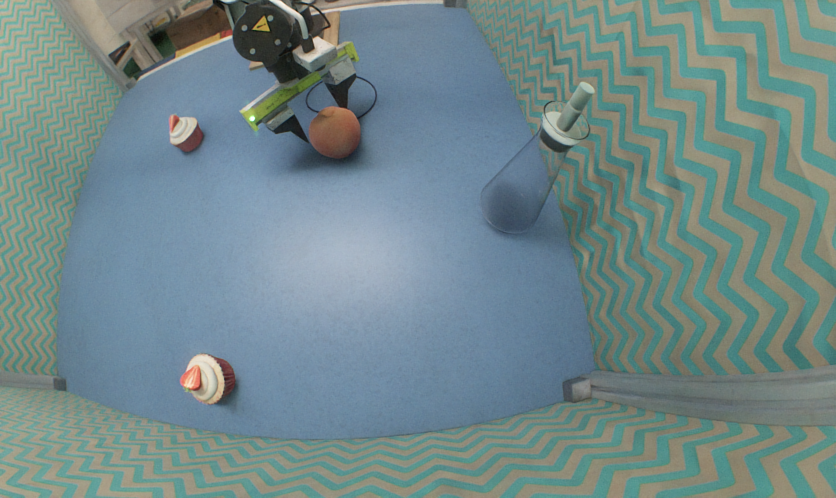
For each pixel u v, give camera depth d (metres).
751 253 0.109
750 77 0.074
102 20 1.150
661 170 0.198
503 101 0.472
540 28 0.329
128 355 0.328
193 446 0.234
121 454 0.152
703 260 0.160
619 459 0.137
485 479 0.173
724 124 0.115
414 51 0.518
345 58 0.345
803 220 0.058
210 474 0.175
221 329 0.350
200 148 0.449
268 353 0.342
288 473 0.204
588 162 0.315
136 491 0.104
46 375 0.256
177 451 0.208
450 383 0.333
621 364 0.276
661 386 0.181
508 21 0.414
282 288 0.369
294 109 0.468
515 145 0.440
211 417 0.310
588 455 0.161
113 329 0.340
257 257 0.383
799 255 0.064
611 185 0.279
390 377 0.336
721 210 0.136
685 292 0.183
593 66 0.253
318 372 0.336
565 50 0.294
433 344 0.348
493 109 0.465
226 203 0.410
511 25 0.409
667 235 0.203
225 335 0.348
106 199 0.425
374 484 0.187
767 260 0.093
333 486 0.183
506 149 0.437
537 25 0.334
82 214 0.417
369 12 0.581
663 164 0.194
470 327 0.354
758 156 0.090
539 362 0.338
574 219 0.370
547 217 0.400
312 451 0.267
